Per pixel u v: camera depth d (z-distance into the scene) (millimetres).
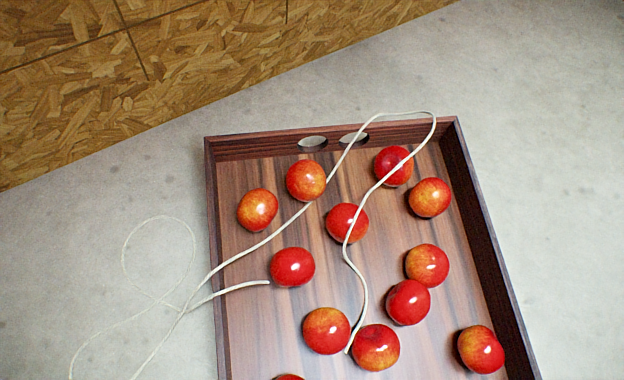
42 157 531
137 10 427
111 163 578
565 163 635
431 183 534
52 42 407
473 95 672
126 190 564
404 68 682
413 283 487
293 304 516
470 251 560
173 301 513
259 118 624
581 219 599
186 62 526
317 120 630
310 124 627
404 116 645
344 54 684
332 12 593
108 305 505
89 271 519
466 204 559
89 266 521
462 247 562
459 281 543
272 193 529
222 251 535
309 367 489
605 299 555
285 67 645
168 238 543
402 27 717
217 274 466
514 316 475
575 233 590
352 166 597
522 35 732
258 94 641
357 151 607
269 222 517
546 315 541
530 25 743
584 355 525
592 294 557
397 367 496
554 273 564
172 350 491
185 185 574
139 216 551
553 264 569
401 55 692
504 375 502
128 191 564
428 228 569
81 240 533
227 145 545
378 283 534
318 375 486
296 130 546
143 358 485
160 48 485
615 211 609
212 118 618
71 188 559
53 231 535
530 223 591
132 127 575
